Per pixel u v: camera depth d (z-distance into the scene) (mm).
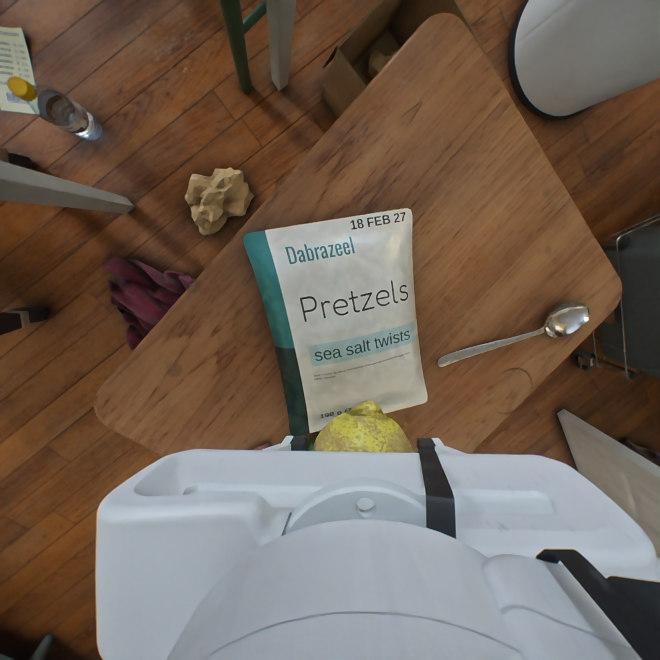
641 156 1083
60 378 889
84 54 716
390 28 816
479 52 279
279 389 326
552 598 54
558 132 999
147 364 291
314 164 275
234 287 289
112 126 761
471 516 109
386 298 276
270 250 261
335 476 138
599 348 1280
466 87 284
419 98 279
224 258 281
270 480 134
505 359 376
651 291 872
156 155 795
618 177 1087
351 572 51
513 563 60
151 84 755
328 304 266
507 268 343
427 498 100
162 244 852
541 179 323
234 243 279
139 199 813
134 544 97
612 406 1387
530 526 103
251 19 598
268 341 309
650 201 1140
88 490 993
